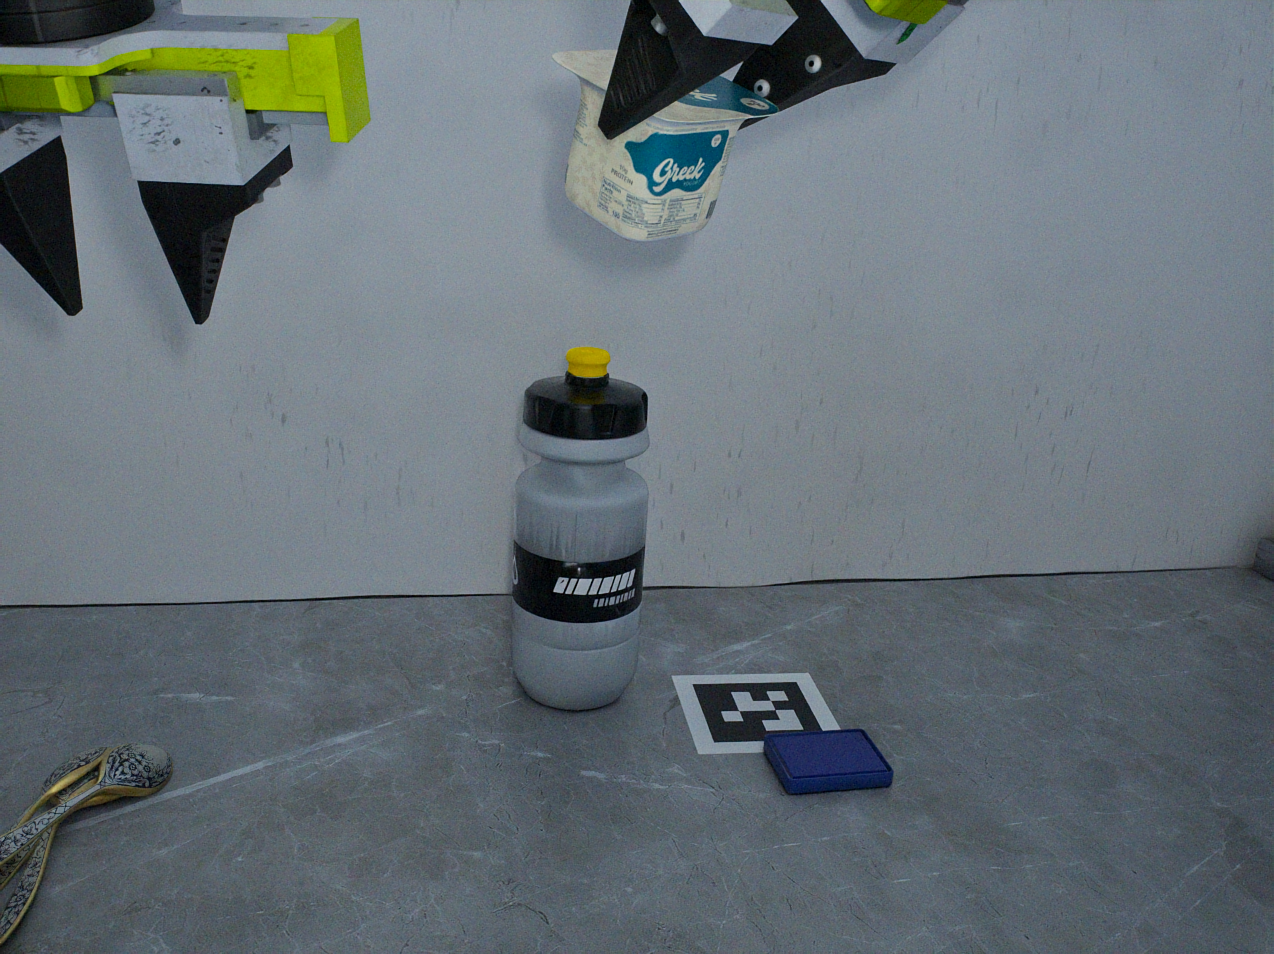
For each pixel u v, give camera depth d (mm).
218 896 485
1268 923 504
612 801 569
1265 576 895
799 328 767
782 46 393
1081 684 711
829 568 840
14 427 690
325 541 753
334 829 534
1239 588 869
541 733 624
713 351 763
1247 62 770
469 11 662
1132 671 731
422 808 554
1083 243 791
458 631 732
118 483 712
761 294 754
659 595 800
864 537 837
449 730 621
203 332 691
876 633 763
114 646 685
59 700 623
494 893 499
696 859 530
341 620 736
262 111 352
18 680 640
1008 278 786
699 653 722
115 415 698
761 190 731
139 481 714
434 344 724
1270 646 776
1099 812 581
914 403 807
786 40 391
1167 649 763
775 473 799
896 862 535
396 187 688
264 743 598
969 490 837
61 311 672
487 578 783
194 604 794
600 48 681
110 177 652
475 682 672
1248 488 890
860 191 748
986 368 805
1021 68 737
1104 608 821
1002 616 799
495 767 591
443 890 499
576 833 543
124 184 654
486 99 681
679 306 749
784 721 650
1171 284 815
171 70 341
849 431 806
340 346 713
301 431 724
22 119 370
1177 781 611
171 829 525
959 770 612
